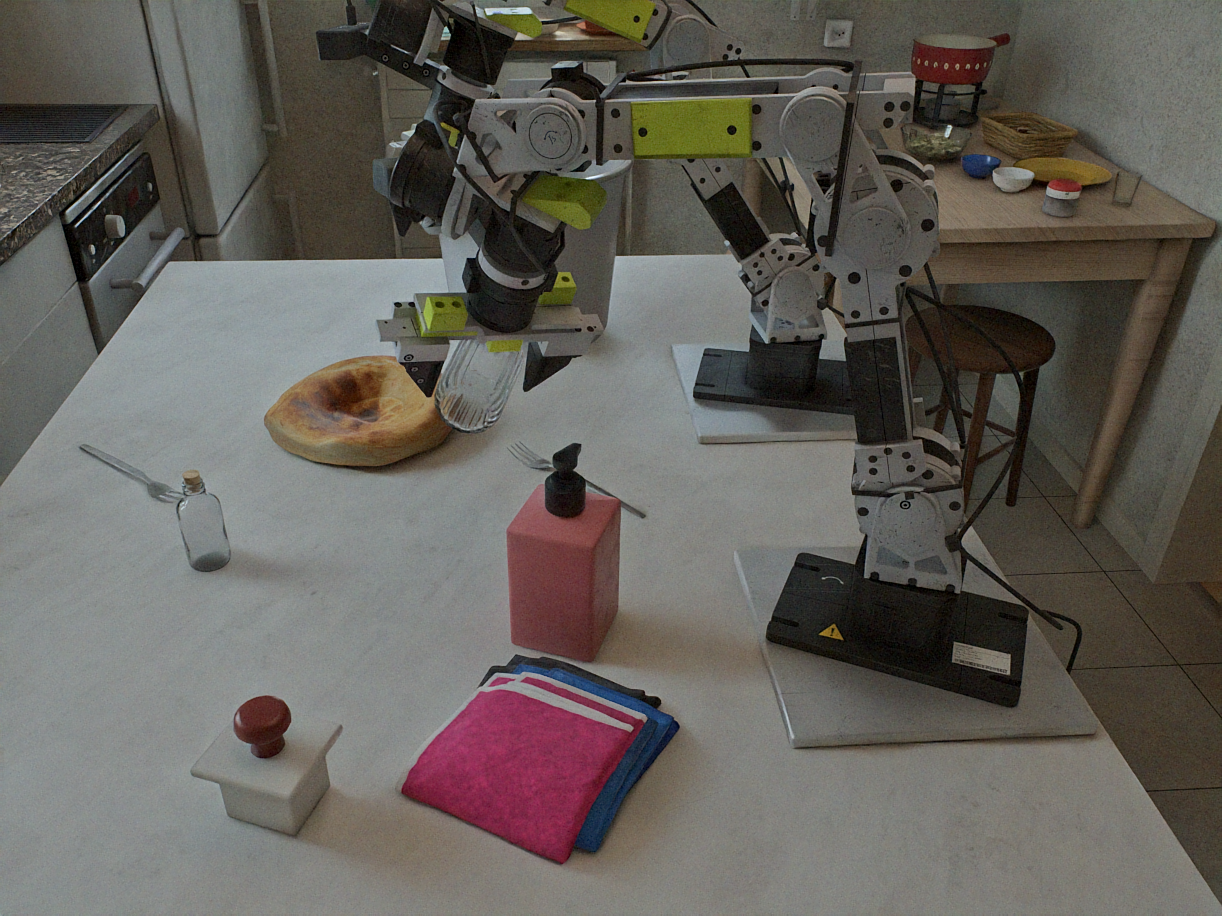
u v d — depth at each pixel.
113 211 1.897
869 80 0.729
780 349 1.255
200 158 2.187
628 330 1.487
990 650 0.893
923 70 2.586
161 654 0.908
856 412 0.795
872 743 0.828
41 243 1.642
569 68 0.754
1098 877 0.731
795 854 0.742
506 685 0.837
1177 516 2.208
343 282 1.621
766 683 0.887
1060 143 2.393
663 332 1.483
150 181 2.095
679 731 0.839
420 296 0.873
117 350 1.408
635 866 0.732
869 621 0.888
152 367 1.367
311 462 1.176
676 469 1.174
